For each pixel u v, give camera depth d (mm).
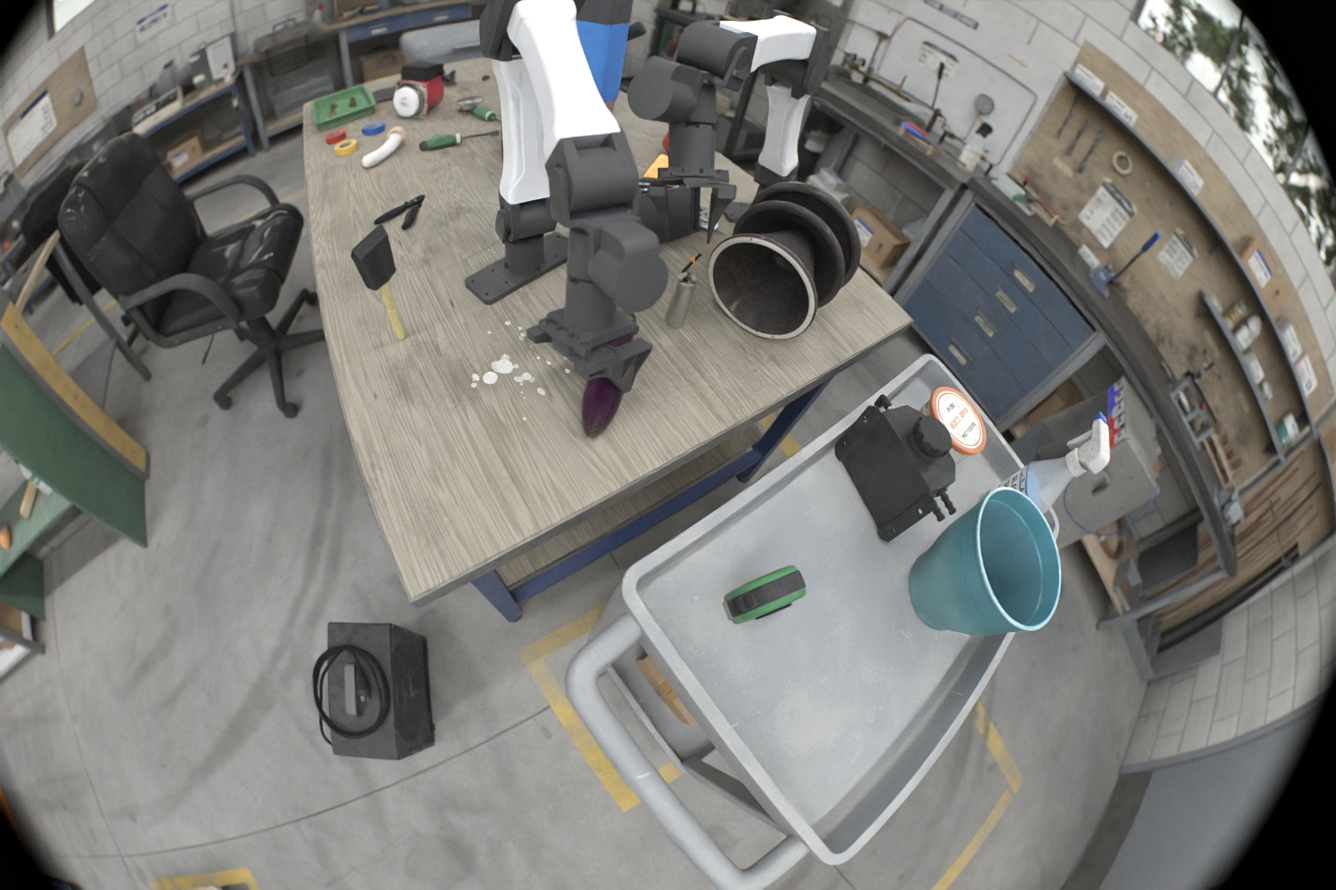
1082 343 1186
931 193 2008
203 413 1246
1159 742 779
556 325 471
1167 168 688
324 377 1423
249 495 1152
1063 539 1078
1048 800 912
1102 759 976
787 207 584
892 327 785
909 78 1698
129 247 643
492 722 998
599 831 885
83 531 844
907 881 805
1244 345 606
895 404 702
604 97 691
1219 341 785
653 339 658
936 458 496
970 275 1538
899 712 444
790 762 406
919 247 1698
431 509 480
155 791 524
